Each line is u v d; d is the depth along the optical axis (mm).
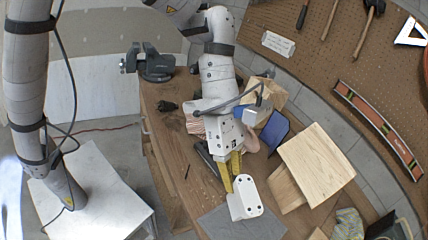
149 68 761
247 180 351
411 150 228
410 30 146
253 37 926
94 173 483
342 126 558
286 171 413
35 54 98
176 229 845
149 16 1304
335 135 593
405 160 241
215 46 261
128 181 1178
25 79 98
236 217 335
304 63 669
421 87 173
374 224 304
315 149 356
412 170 199
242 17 1001
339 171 288
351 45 437
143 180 1236
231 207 366
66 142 1187
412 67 198
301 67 689
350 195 485
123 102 1676
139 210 447
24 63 87
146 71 767
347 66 480
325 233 343
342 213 406
